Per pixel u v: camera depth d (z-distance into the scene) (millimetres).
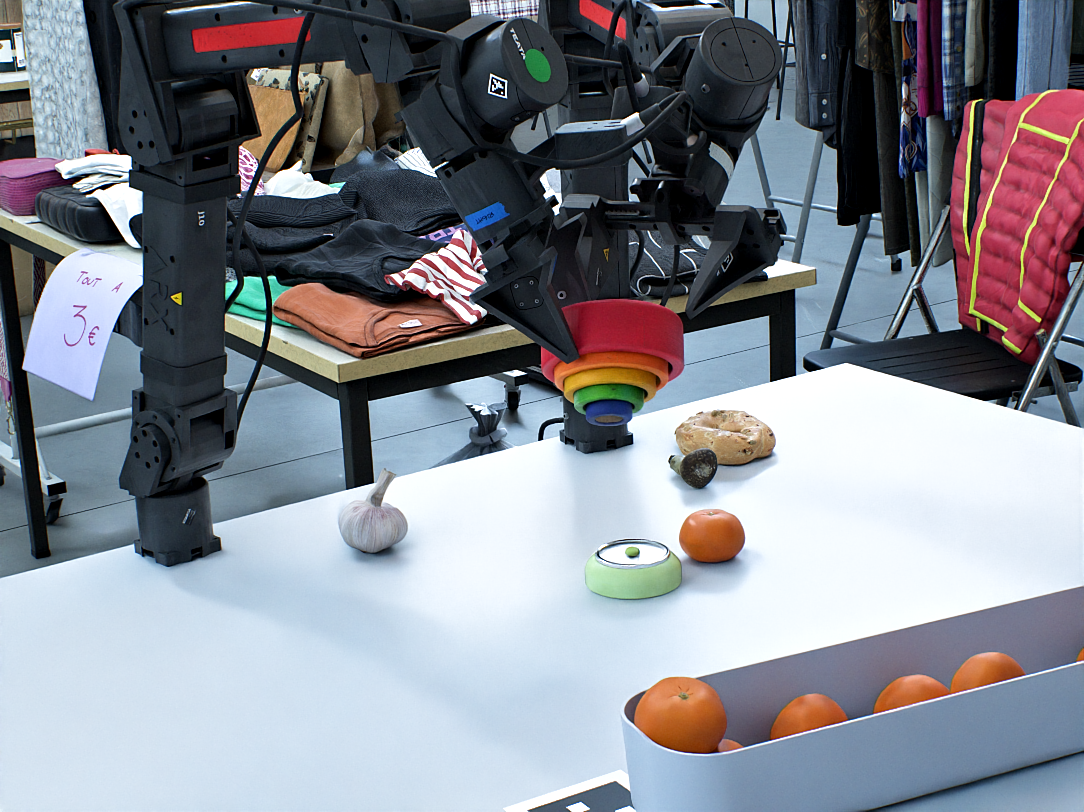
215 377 1550
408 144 9083
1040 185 3348
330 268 2767
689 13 1468
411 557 1579
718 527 1521
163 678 1371
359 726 1283
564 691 1320
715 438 1761
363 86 3817
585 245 1409
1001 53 3793
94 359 3011
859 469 1740
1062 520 1592
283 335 2636
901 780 1133
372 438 4649
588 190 1737
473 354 2585
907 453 1778
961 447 1787
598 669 1352
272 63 1372
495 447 3459
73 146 4143
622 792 1177
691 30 1461
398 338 2532
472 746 1247
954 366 3423
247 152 3665
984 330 3527
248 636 1437
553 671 1352
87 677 1379
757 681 1188
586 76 1687
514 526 1639
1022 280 3348
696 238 2878
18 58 5980
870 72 4151
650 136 1352
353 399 2525
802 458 1778
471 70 1253
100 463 4557
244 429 4769
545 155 1306
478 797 1180
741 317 2852
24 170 3682
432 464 4435
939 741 1136
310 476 4392
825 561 1529
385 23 1252
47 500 4127
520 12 8364
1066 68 4039
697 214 1418
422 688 1335
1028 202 3371
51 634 1458
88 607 1507
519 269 1257
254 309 2751
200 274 1506
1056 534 1562
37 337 3214
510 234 1294
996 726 1151
